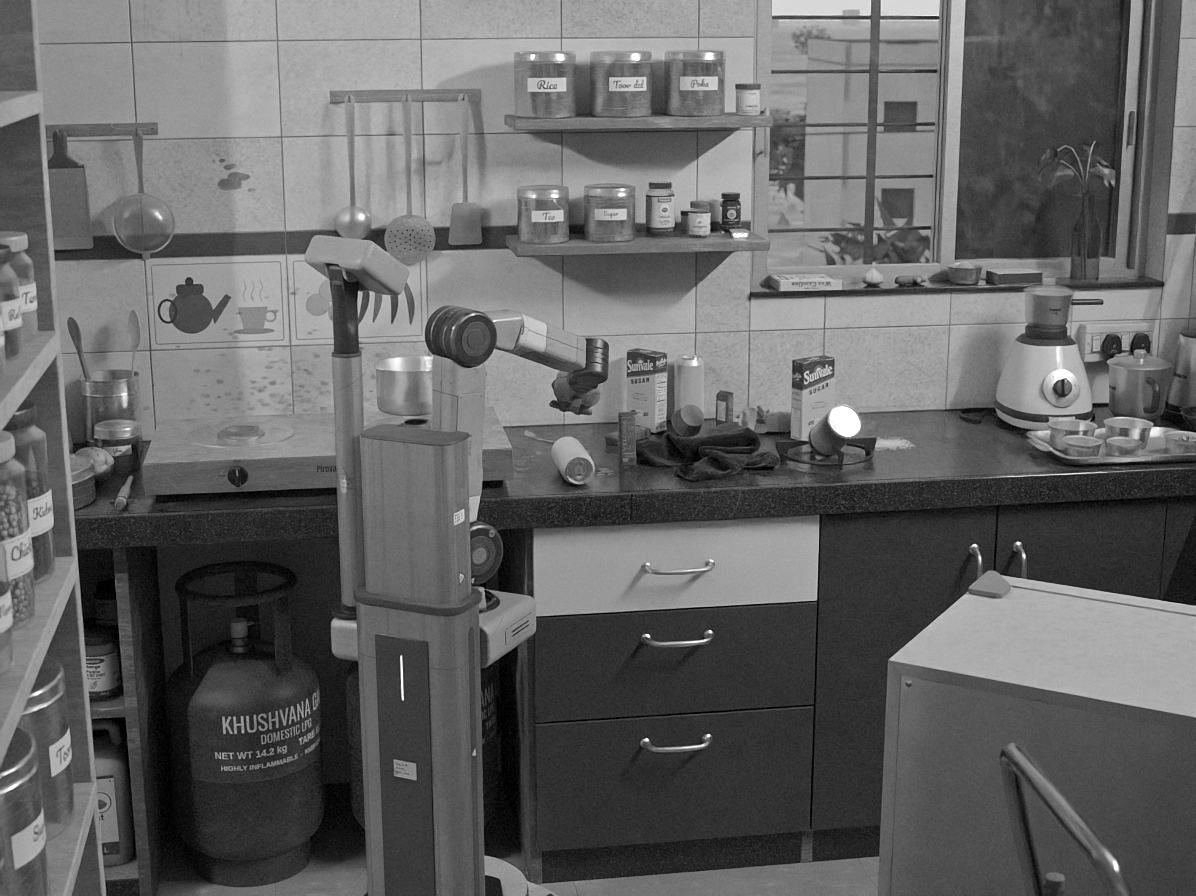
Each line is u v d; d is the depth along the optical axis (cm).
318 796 361.4
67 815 206.0
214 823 350.1
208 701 344.8
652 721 350.8
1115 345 401.7
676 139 380.8
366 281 299.4
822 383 375.6
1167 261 405.7
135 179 364.8
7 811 178.4
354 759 361.3
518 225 367.8
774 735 355.9
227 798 348.3
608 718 350.1
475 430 309.5
